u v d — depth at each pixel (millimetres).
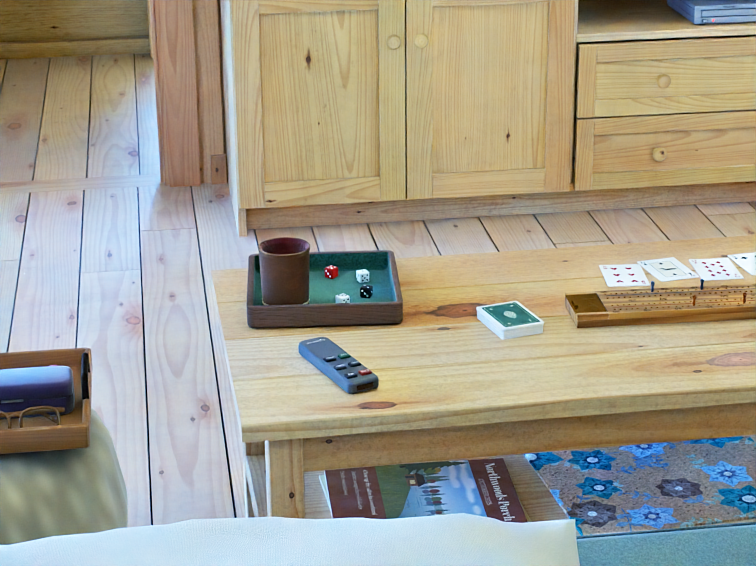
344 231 4095
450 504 2516
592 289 2566
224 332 2427
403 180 4052
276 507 2239
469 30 3953
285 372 2298
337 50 3926
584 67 4015
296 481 2230
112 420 3154
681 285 2577
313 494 2569
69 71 5536
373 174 4045
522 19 3961
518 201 4186
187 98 4343
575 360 2326
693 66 4060
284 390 2246
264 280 2451
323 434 2173
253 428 2155
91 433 2449
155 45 4325
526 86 4020
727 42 4042
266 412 2185
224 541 1643
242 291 2572
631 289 2510
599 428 2279
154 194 4367
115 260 3928
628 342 2381
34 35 5717
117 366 3378
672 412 2288
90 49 5720
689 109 4089
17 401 2392
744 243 2744
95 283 3795
